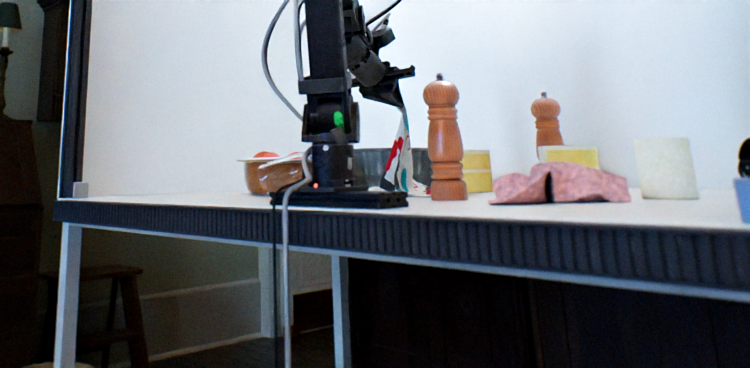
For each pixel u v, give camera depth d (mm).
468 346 2134
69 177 1520
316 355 3126
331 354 3138
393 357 2347
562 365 1830
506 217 677
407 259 774
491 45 1761
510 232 642
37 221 2431
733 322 1548
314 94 947
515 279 2037
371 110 2050
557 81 1607
